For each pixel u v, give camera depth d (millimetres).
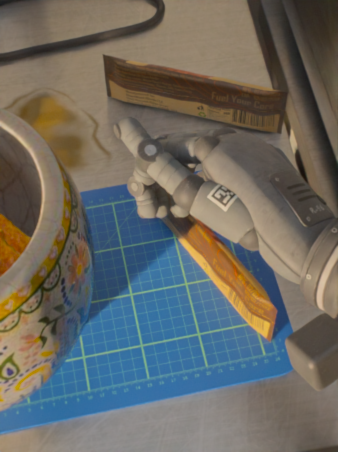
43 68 861
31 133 544
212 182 479
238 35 884
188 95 787
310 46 972
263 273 713
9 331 490
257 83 844
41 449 632
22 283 482
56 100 835
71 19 902
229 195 471
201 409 648
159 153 486
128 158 791
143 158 484
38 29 894
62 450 631
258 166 478
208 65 860
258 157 484
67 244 514
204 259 690
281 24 1093
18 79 853
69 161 790
